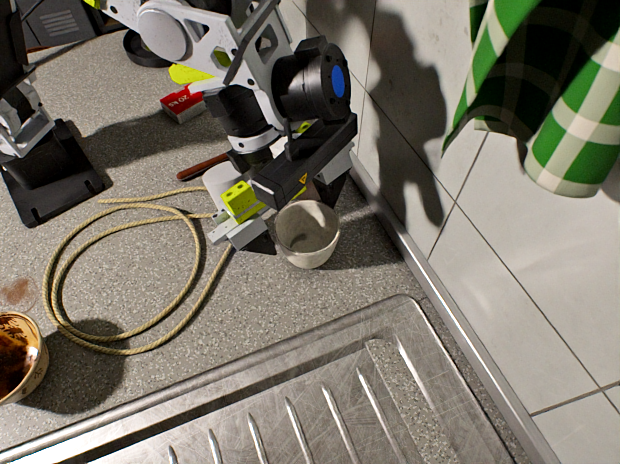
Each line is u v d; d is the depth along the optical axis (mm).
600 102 174
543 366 351
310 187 564
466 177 368
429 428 417
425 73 373
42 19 2031
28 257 550
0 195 617
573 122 188
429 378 444
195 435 423
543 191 287
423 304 497
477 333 441
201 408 433
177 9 280
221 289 516
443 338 472
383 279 518
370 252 541
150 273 531
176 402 436
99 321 494
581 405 320
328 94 315
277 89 330
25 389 410
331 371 458
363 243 550
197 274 529
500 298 380
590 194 211
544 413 371
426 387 439
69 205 595
